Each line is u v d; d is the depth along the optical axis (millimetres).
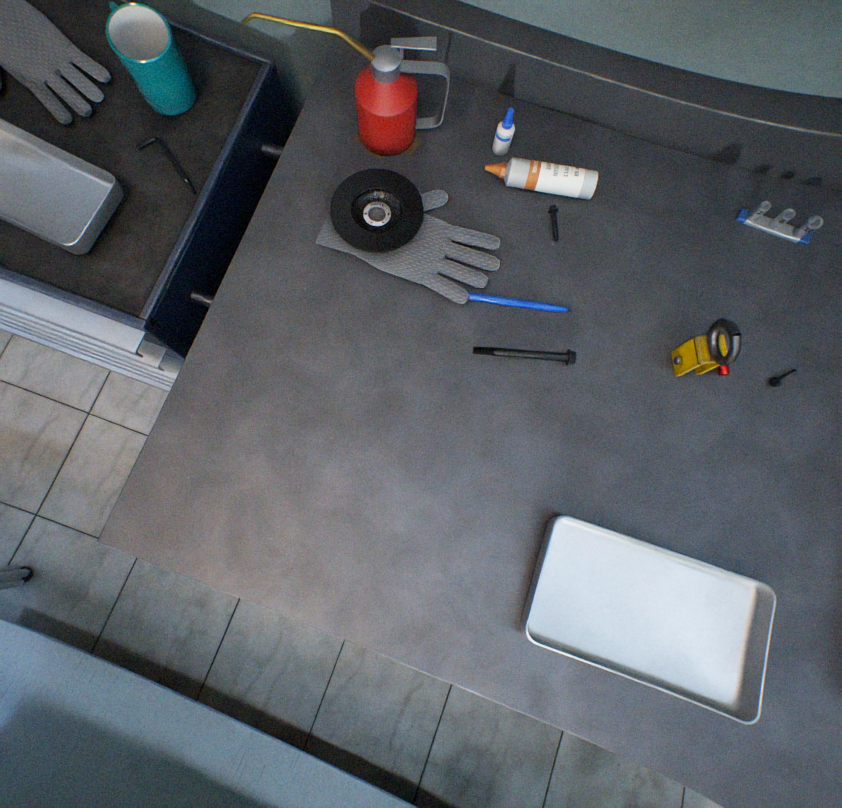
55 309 813
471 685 622
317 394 684
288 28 855
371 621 634
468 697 1455
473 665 626
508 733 1439
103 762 1212
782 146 702
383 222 708
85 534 1527
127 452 1571
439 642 630
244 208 936
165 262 801
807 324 706
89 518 1535
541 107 764
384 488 663
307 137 753
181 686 1455
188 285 850
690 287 715
